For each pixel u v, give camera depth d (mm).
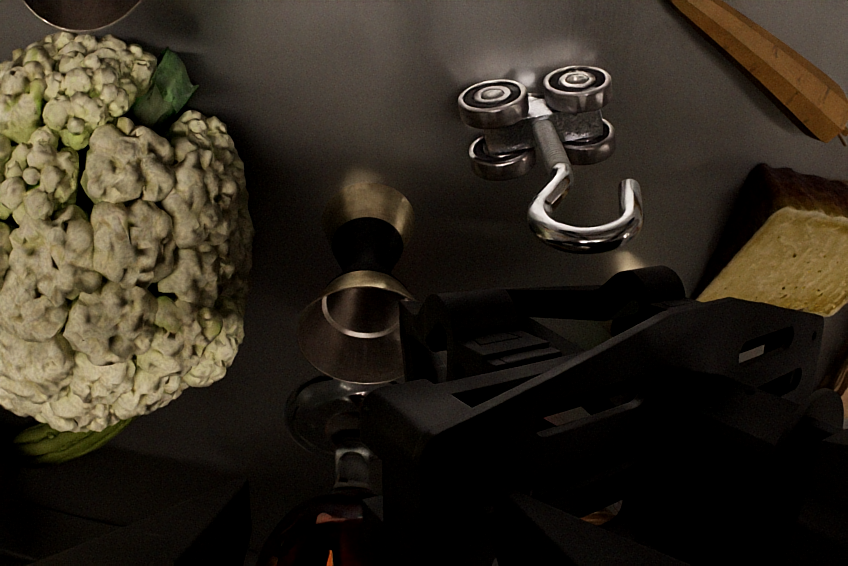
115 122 203
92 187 184
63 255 183
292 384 402
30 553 469
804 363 177
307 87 275
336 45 263
